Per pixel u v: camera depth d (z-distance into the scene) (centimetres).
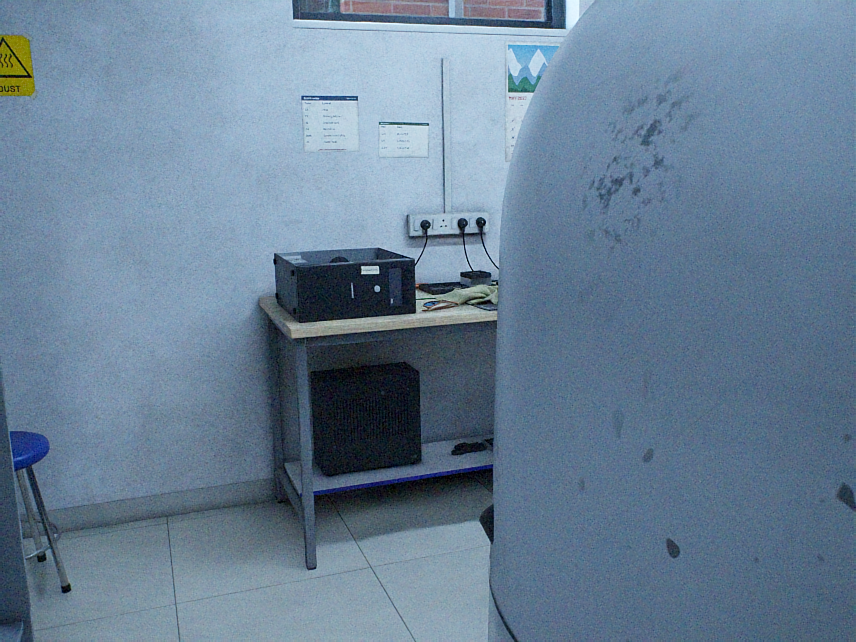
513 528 9.0
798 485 5.9
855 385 5.5
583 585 7.6
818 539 5.8
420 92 310.2
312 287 250.4
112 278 285.3
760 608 6.2
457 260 327.2
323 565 266.2
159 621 235.7
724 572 6.4
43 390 284.2
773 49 6.6
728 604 6.4
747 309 6.1
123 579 260.2
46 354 282.5
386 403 300.0
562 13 337.2
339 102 300.6
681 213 6.7
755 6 7.0
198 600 246.5
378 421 300.2
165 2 275.7
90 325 285.6
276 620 234.9
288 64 292.4
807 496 5.8
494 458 10.1
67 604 246.1
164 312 293.1
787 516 6.0
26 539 289.8
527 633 8.7
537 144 9.0
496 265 328.2
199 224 291.8
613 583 7.3
